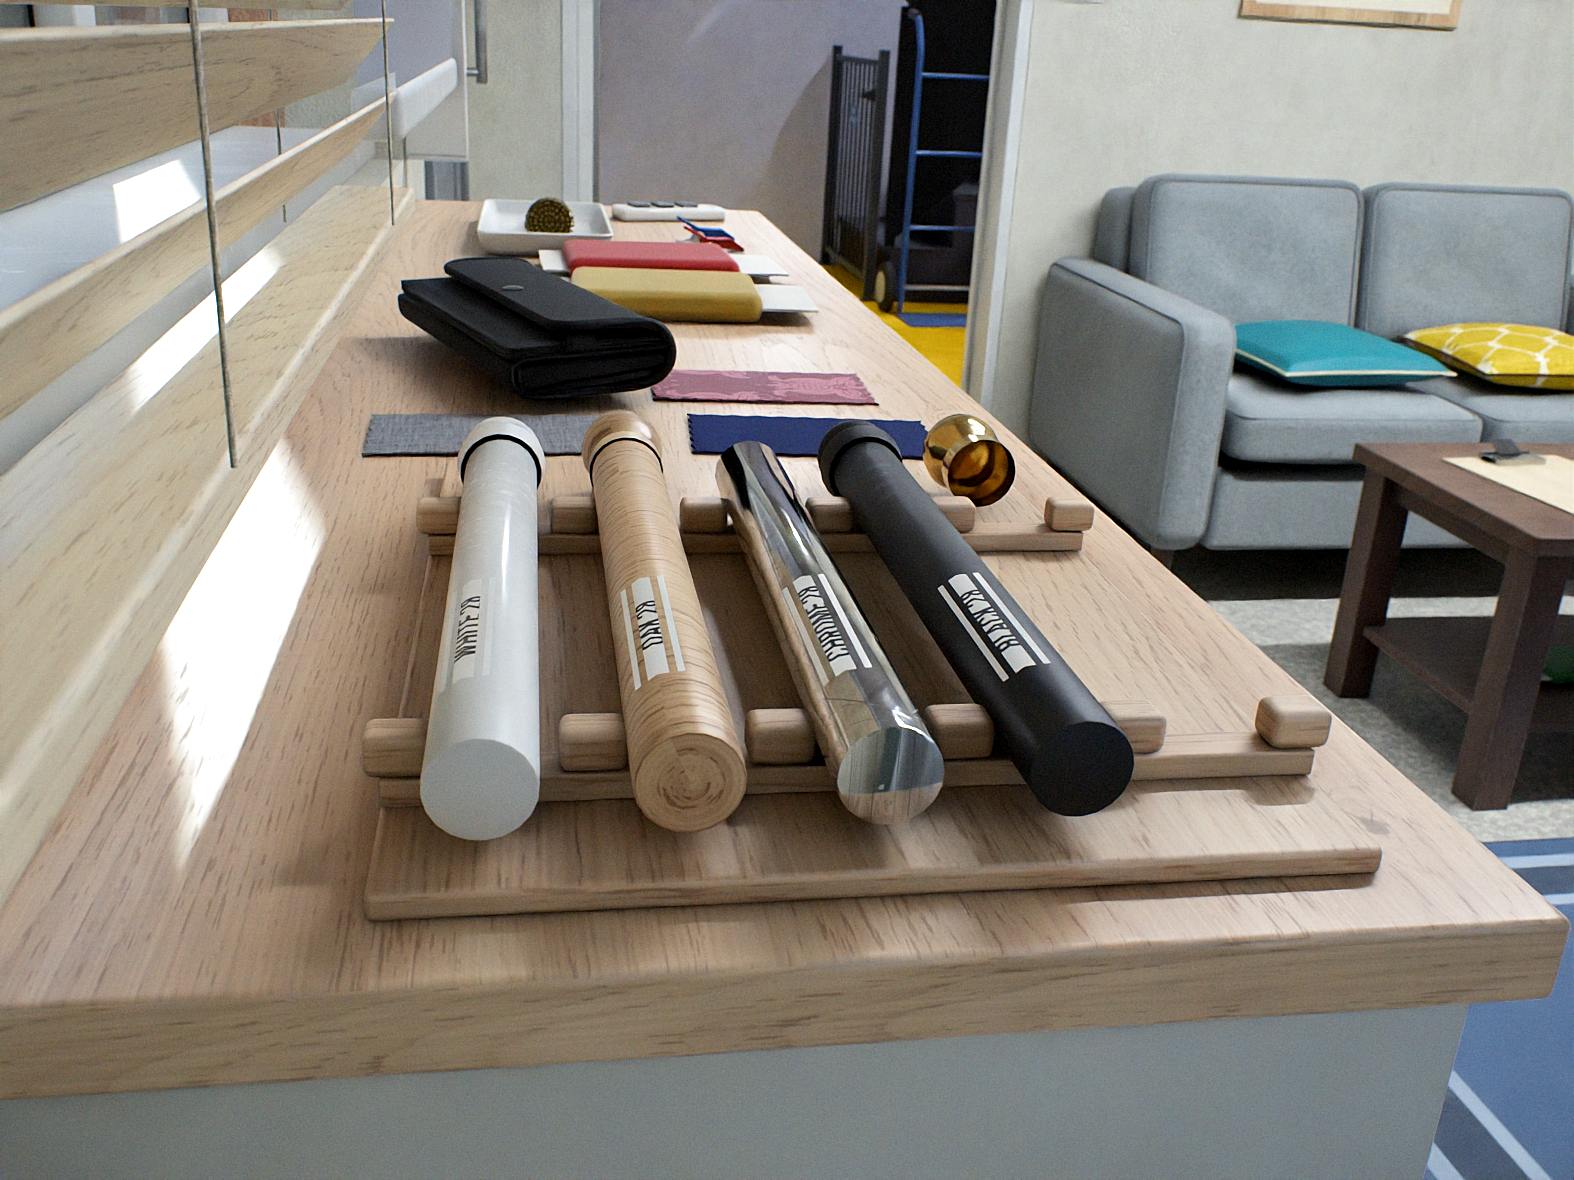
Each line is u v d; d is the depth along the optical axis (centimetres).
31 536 30.0
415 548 57.9
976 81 589.5
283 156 49.0
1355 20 333.6
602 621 49.8
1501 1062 165.2
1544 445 253.3
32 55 24.9
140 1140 32.8
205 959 32.5
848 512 57.0
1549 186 357.8
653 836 36.8
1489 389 301.9
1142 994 35.4
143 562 29.0
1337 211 323.6
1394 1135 39.2
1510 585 212.2
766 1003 33.6
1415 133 347.3
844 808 38.6
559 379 78.1
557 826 37.0
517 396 81.7
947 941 34.6
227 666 46.8
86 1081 31.5
